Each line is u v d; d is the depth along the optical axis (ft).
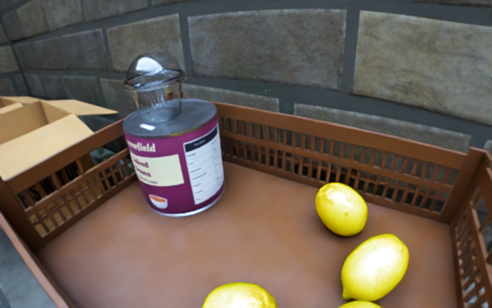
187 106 1.454
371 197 1.389
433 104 1.116
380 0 1.026
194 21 1.582
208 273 1.055
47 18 2.546
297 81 1.447
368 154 1.429
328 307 0.894
